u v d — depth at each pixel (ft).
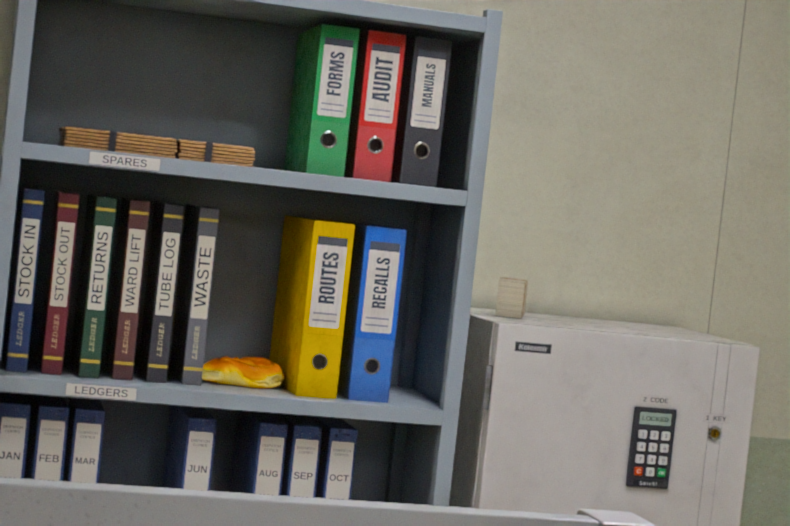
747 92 11.824
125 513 2.026
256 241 11.003
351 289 10.374
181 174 9.703
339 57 10.070
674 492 10.456
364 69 10.117
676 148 11.726
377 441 11.272
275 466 10.126
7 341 10.077
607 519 2.190
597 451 10.322
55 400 10.079
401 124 10.291
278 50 10.962
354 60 10.091
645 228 11.708
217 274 10.956
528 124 11.467
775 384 12.007
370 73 10.120
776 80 11.870
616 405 10.332
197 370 10.051
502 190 11.452
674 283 11.782
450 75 11.035
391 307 10.194
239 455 10.676
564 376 10.243
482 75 10.079
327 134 10.191
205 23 10.842
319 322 10.096
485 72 10.082
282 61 10.972
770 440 12.024
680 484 10.462
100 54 10.700
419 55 10.182
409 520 2.109
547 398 10.226
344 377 10.326
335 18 10.185
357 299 10.187
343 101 10.091
